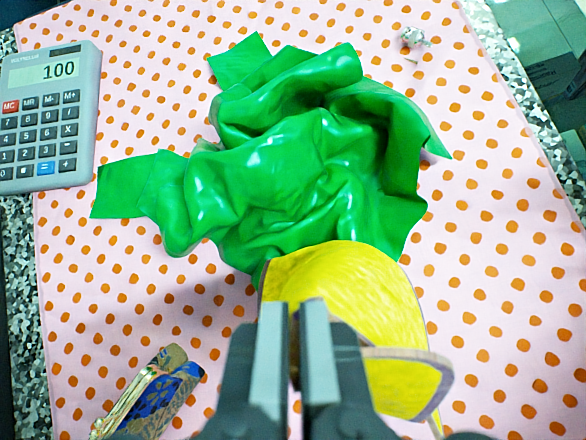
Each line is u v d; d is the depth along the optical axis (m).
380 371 0.124
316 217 0.305
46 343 0.364
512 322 0.302
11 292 0.385
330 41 0.393
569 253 0.307
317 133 0.304
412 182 0.295
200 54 0.417
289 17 0.409
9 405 0.348
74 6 0.463
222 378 0.089
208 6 0.431
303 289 0.139
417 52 0.373
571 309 0.297
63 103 0.409
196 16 0.430
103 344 0.354
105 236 0.381
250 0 0.423
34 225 0.399
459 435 0.069
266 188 0.286
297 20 0.406
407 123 0.284
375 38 0.385
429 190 0.339
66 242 0.387
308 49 0.395
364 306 0.159
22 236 0.399
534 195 0.323
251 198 0.290
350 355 0.096
